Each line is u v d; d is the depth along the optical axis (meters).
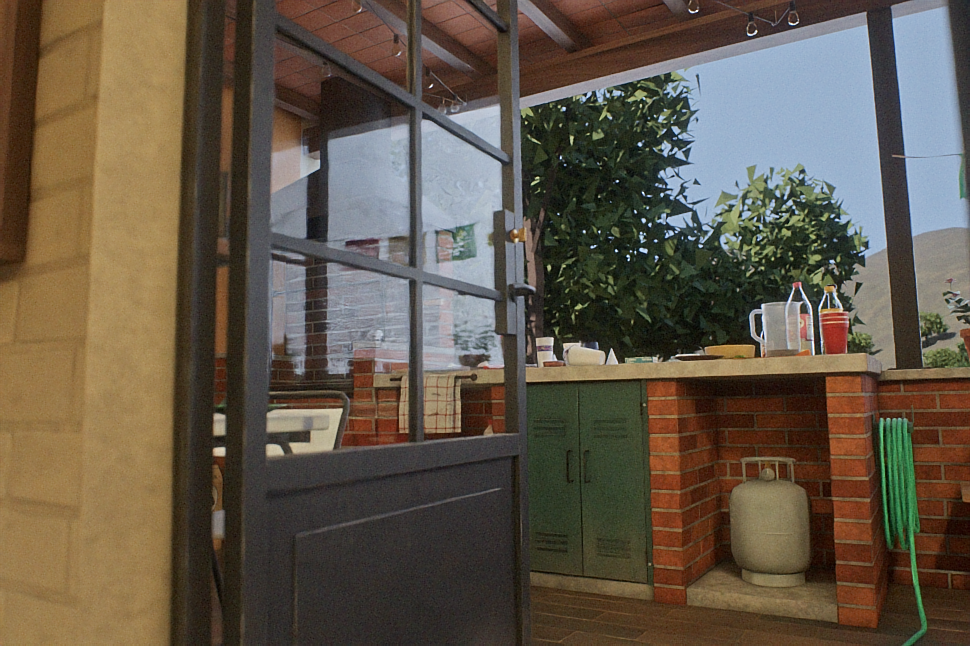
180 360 1.007
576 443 2.998
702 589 2.712
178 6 1.053
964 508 2.829
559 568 2.991
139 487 0.952
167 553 0.979
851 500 2.454
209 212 1.054
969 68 0.545
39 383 0.961
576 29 3.859
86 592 0.881
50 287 0.966
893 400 2.994
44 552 0.924
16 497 0.970
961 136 0.545
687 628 2.444
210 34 1.075
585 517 2.950
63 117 0.991
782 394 3.132
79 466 0.896
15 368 0.997
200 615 0.992
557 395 3.061
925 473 2.911
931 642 2.224
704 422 3.099
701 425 3.047
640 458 2.852
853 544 2.437
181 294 1.018
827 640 2.279
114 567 0.914
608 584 2.893
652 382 2.849
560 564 2.990
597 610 2.681
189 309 1.006
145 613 0.945
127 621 0.923
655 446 2.822
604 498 2.915
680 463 2.773
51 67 1.015
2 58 0.992
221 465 4.092
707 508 3.045
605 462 2.926
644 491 2.835
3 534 0.981
